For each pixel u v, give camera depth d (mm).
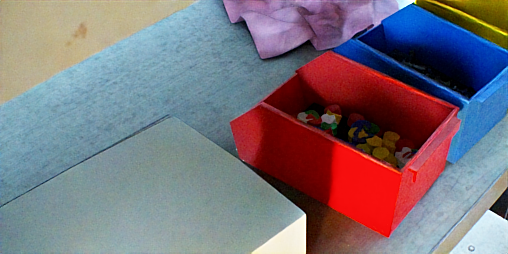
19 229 482
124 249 473
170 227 489
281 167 645
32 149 678
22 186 640
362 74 668
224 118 720
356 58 707
